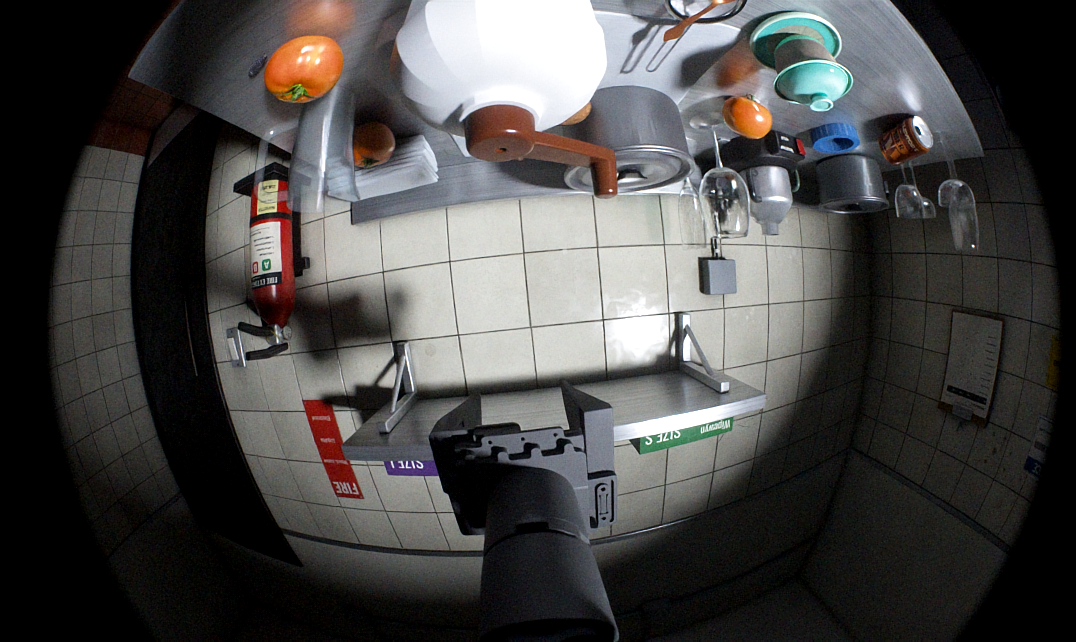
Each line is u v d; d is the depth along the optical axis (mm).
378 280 600
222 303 549
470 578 748
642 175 421
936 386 452
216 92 113
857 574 598
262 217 424
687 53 243
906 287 575
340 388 626
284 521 667
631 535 766
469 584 753
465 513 203
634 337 672
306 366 609
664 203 632
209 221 500
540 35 100
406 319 619
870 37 90
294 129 266
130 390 402
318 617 761
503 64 110
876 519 612
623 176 416
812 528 905
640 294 658
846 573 663
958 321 355
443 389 650
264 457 630
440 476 189
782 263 682
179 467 596
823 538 881
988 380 221
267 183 416
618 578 799
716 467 757
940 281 423
